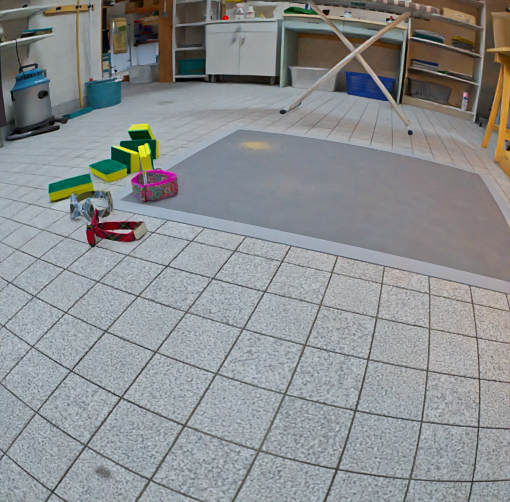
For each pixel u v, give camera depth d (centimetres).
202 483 32.9
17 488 25.7
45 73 197.8
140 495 30.2
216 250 74.4
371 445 37.5
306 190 100.6
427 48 272.6
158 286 64.0
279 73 328.2
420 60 261.5
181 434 39.0
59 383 43.4
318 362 50.3
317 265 70.9
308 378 47.7
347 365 49.7
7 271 65.0
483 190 112.9
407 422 40.1
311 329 56.3
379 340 53.8
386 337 54.3
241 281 66.1
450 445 35.5
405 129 187.6
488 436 35.3
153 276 66.5
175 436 38.6
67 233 79.1
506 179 130.3
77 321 54.9
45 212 88.7
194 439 38.5
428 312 59.1
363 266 70.9
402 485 31.4
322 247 75.8
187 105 221.1
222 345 52.8
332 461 35.8
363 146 144.0
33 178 112.8
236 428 40.4
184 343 52.8
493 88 268.3
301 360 50.6
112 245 75.1
